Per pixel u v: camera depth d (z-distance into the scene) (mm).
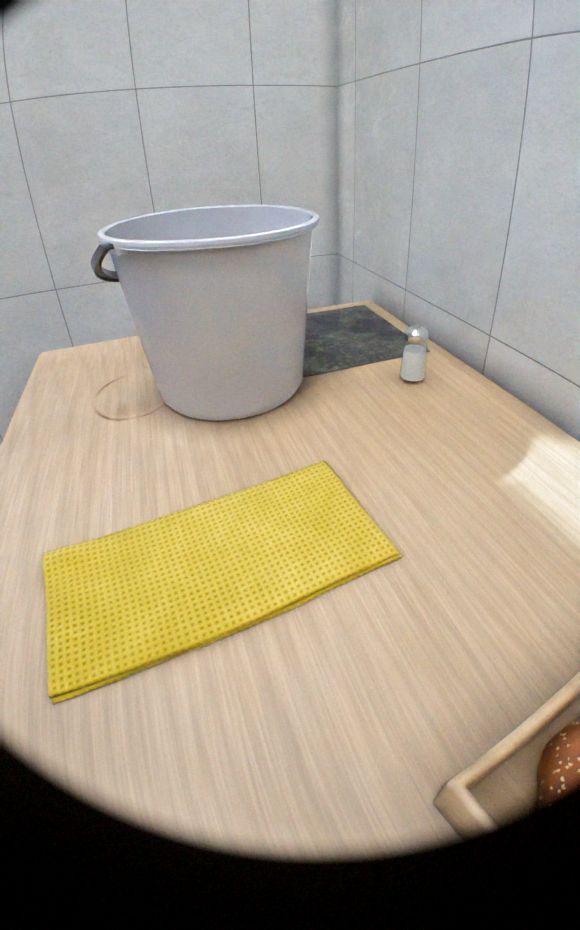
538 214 515
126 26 740
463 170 624
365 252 983
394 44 701
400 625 319
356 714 263
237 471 479
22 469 483
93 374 690
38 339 959
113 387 651
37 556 374
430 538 393
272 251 461
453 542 387
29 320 933
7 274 871
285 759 239
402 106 727
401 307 880
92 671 280
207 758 238
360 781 227
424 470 474
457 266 687
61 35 704
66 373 695
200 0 762
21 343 948
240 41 826
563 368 529
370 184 896
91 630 310
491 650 297
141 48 770
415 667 290
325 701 271
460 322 709
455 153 631
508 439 519
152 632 310
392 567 366
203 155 911
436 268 741
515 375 613
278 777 230
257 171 968
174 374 528
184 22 773
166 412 587
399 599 339
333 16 861
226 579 355
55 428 557
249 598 337
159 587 347
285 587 345
